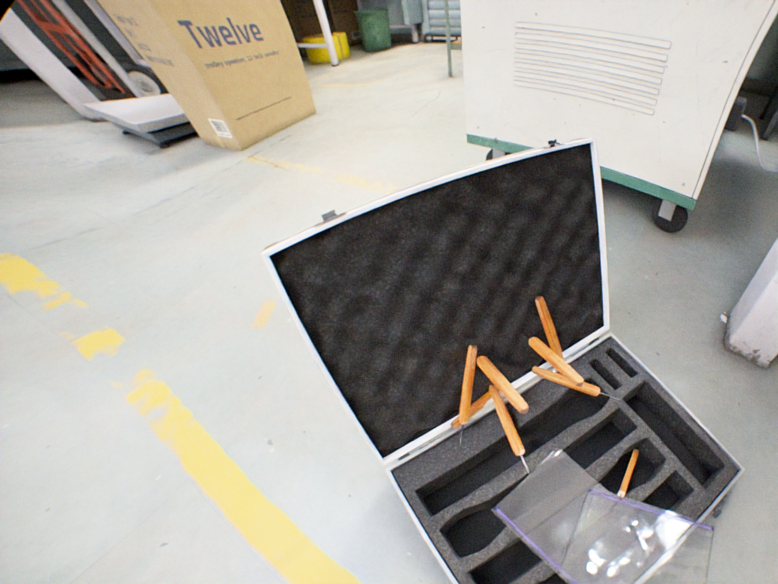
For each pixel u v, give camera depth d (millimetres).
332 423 541
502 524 447
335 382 383
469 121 843
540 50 622
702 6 454
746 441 517
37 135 1431
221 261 801
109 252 845
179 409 539
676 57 517
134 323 670
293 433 527
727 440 521
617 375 535
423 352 423
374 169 1056
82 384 569
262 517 440
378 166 1068
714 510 412
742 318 582
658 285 735
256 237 857
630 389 521
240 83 1165
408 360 421
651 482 434
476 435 478
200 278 762
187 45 1006
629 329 661
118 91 1924
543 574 369
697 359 620
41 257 826
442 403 472
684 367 609
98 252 845
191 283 752
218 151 1314
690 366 610
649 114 620
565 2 534
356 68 2239
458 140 1180
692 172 660
